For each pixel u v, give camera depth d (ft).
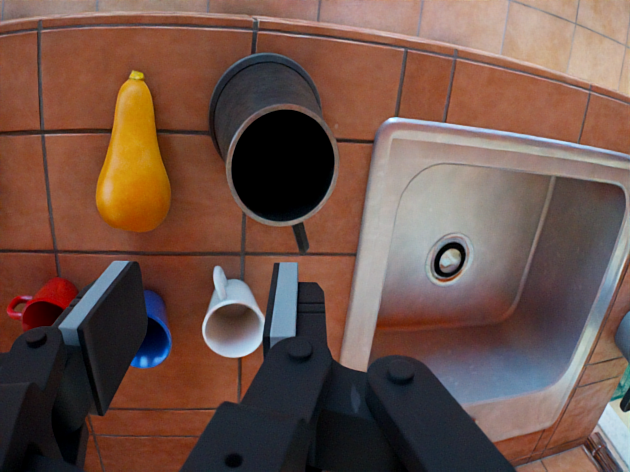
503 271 2.483
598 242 1.996
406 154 1.459
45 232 1.310
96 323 0.312
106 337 0.328
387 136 1.413
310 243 1.533
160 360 1.399
